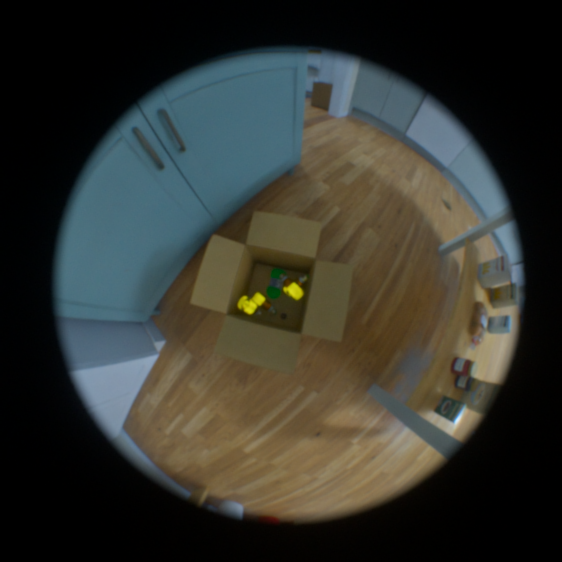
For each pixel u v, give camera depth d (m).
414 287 0.686
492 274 0.325
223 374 0.608
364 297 0.677
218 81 0.148
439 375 0.354
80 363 0.143
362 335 0.643
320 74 0.939
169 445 0.479
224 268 0.483
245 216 0.761
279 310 0.661
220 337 0.428
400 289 0.684
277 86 0.251
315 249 0.503
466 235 0.485
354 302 0.673
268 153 0.520
